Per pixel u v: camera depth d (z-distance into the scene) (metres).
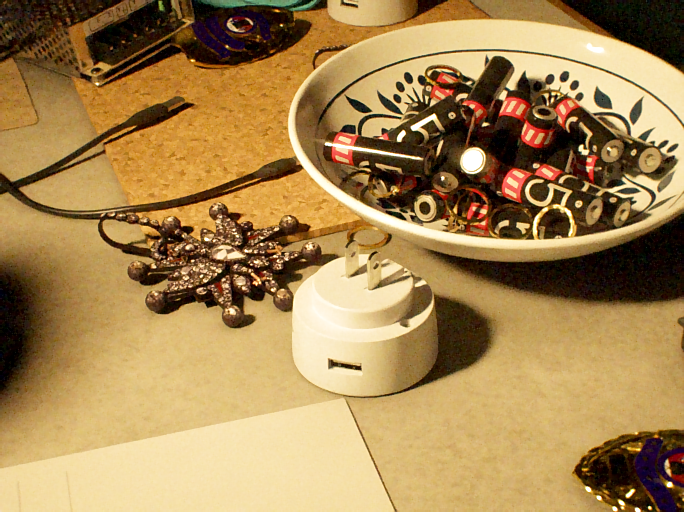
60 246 0.580
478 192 0.526
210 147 0.650
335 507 0.426
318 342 0.470
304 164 0.528
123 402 0.480
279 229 0.567
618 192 0.567
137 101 0.702
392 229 0.498
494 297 0.531
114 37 0.722
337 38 0.768
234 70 0.733
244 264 0.545
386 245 0.570
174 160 0.639
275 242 0.558
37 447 0.460
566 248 0.483
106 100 0.704
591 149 0.558
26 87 0.735
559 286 0.536
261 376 0.491
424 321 0.473
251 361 0.499
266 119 0.676
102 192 0.623
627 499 0.418
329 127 0.583
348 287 0.478
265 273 0.541
